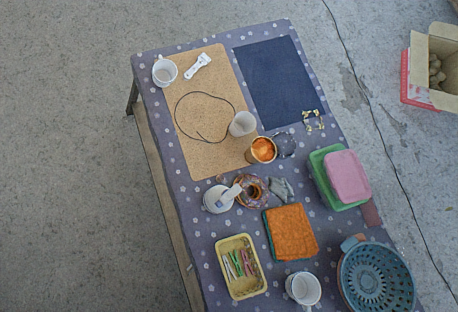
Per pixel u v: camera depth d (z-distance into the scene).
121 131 2.576
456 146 2.600
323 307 1.603
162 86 1.874
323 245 1.681
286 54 1.970
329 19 2.890
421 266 2.353
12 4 2.864
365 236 1.697
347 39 2.839
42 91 2.652
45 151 2.520
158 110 1.858
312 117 1.865
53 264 2.305
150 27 2.831
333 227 1.706
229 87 1.903
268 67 1.944
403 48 2.827
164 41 2.797
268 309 1.595
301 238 1.659
